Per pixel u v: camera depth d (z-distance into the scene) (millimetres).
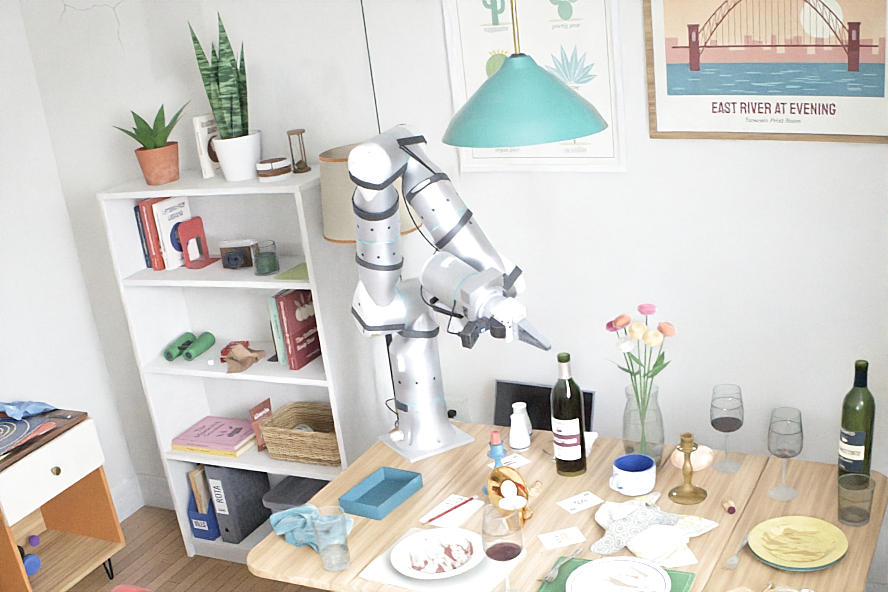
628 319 2378
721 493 2406
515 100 1765
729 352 2934
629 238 2892
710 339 2939
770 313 2825
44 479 3303
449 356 3342
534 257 3045
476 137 1777
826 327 2775
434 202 2337
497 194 2993
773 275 2768
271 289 3490
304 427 3558
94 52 3325
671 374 3045
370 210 2365
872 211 2570
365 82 2984
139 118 3241
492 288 2249
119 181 3555
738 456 2555
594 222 2912
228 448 3602
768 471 2475
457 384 3382
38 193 3592
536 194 2942
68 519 3769
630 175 2798
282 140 3200
